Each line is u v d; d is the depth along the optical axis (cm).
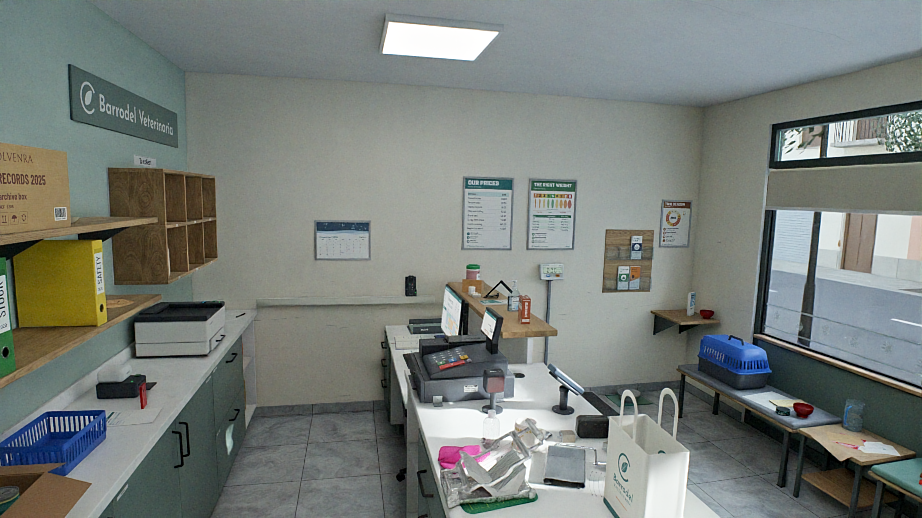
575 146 436.6
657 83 372.1
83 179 224.9
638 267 460.1
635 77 356.5
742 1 213.9
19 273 174.6
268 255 393.8
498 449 179.4
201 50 309.3
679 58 304.9
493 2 226.2
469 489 142.8
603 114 438.4
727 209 431.6
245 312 384.1
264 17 250.1
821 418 316.7
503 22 252.2
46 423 176.4
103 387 214.6
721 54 292.9
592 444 184.3
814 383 351.0
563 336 456.9
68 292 178.9
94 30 232.1
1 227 130.7
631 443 131.8
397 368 315.1
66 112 210.0
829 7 214.7
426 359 236.2
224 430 294.0
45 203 150.1
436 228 419.6
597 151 441.5
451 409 212.8
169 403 214.3
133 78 276.9
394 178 407.2
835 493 283.5
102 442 178.1
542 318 450.2
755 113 399.0
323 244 401.1
